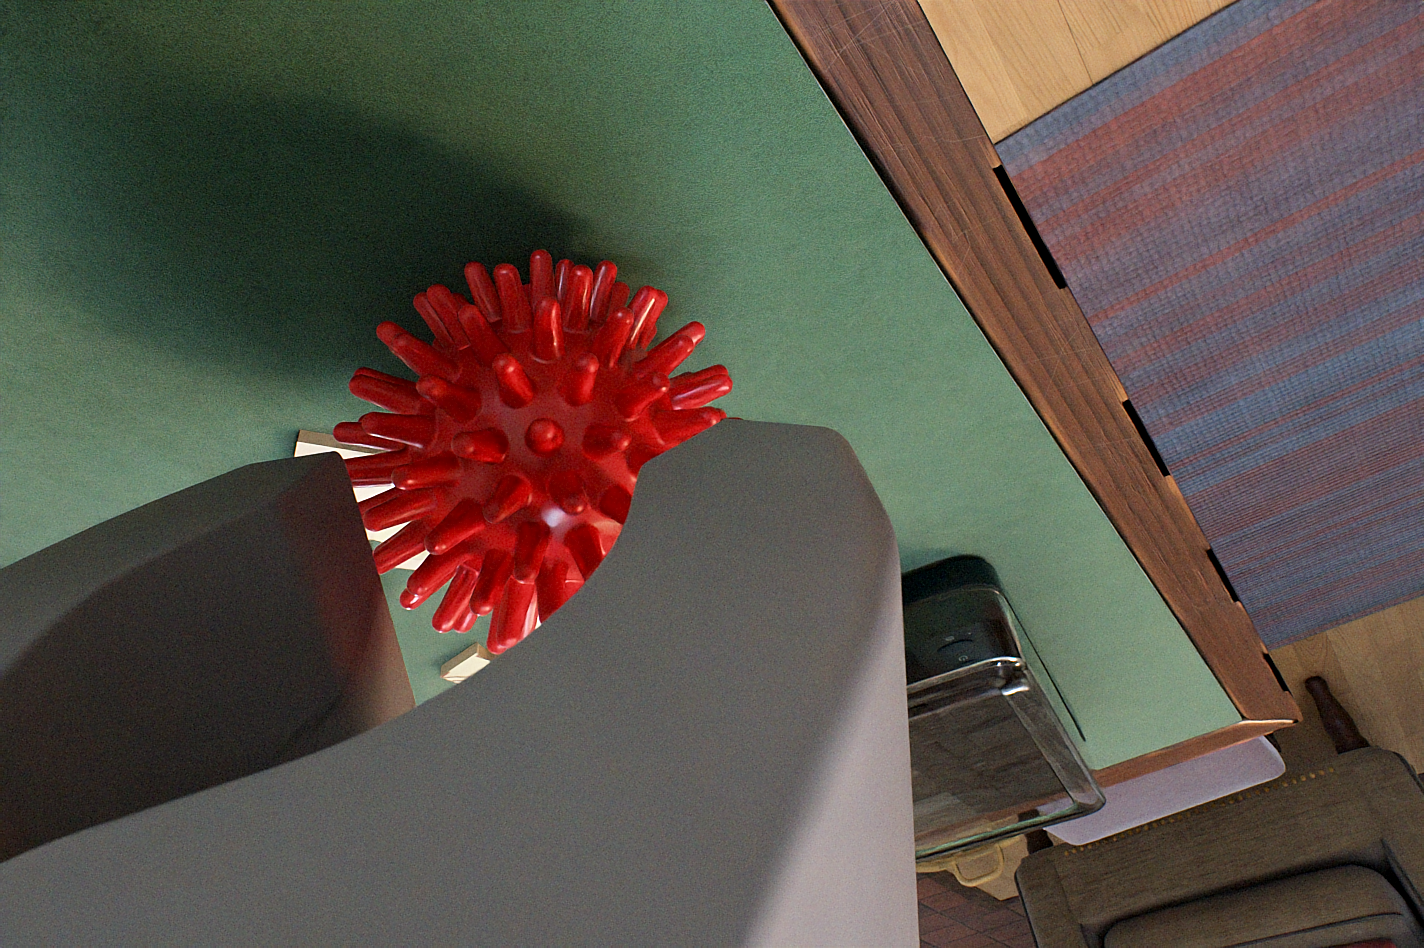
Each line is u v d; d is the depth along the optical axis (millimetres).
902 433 267
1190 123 1064
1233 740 445
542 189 199
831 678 66
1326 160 1122
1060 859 2168
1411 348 1374
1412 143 1119
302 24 170
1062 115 1038
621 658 70
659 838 55
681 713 64
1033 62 995
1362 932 1844
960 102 195
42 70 171
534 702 67
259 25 169
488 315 191
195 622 101
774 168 202
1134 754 445
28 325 208
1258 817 2006
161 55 171
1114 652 373
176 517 109
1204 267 1218
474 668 321
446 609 182
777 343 237
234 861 57
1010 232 220
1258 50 1010
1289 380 1393
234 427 236
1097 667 380
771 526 88
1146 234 1169
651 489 100
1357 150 1117
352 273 208
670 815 57
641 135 193
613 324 174
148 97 176
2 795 75
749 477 103
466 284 214
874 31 182
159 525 107
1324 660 2066
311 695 118
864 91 191
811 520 89
